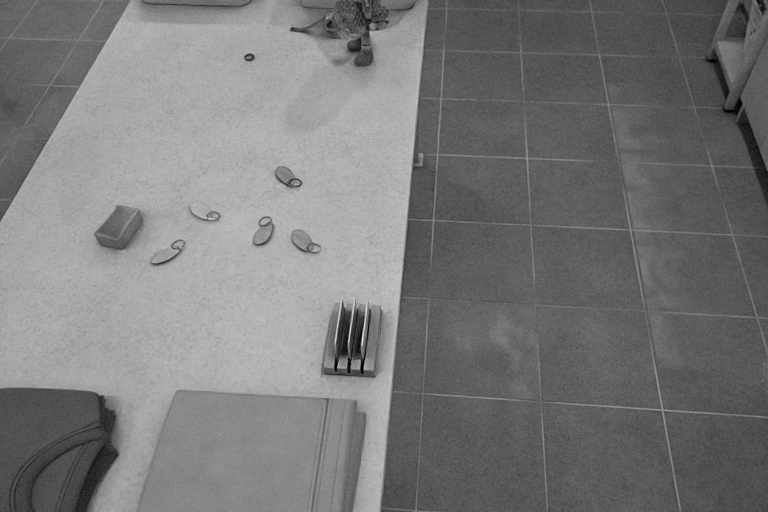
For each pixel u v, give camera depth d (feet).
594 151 8.248
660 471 5.776
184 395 3.310
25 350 3.622
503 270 7.161
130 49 5.322
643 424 6.043
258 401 3.290
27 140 8.686
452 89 9.074
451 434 6.039
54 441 3.175
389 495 5.717
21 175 8.285
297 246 4.017
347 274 3.876
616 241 7.360
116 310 3.767
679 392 6.227
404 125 4.663
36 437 3.188
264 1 5.697
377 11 4.833
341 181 4.343
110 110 4.859
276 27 5.452
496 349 6.566
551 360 6.474
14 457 3.118
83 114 4.840
